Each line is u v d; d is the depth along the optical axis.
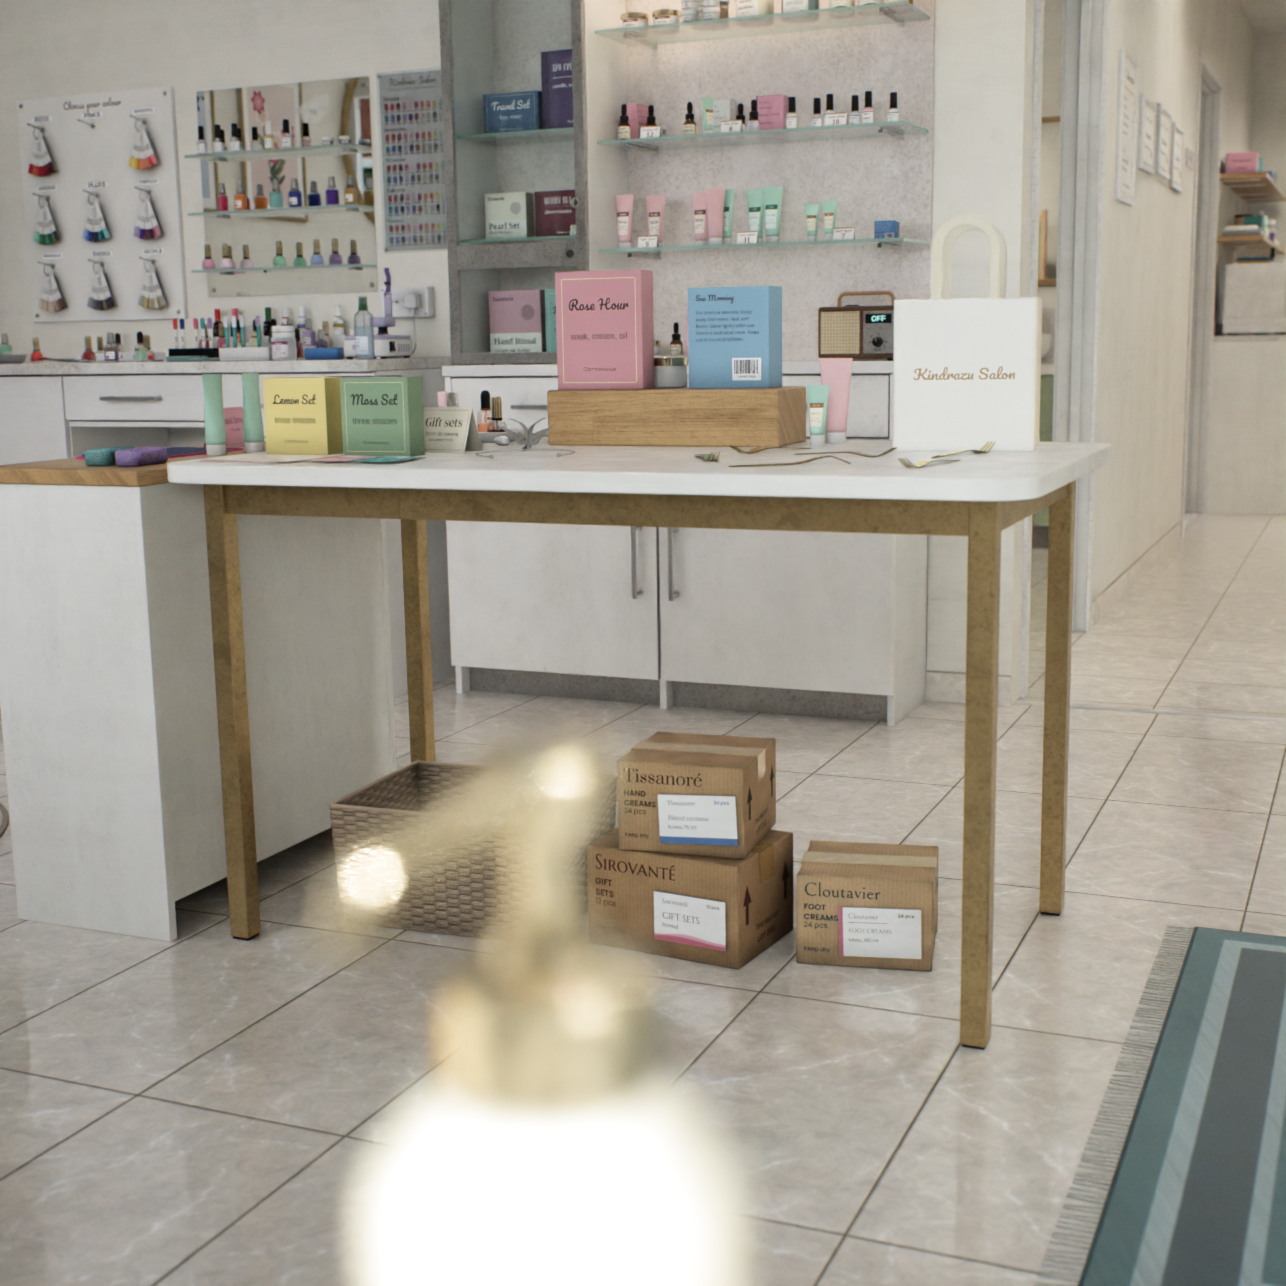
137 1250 1.774
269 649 2.891
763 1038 2.281
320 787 3.055
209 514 2.578
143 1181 1.921
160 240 5.033
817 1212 1.827
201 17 4.871
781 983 2.474
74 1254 1.769
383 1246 0.245
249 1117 2.075
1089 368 5.171
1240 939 2.605
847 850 2.634
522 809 0.239
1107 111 5.161
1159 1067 2.159
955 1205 1.837
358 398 2.626
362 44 4.682
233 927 2.693
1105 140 5.081
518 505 2.375
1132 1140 1.966
